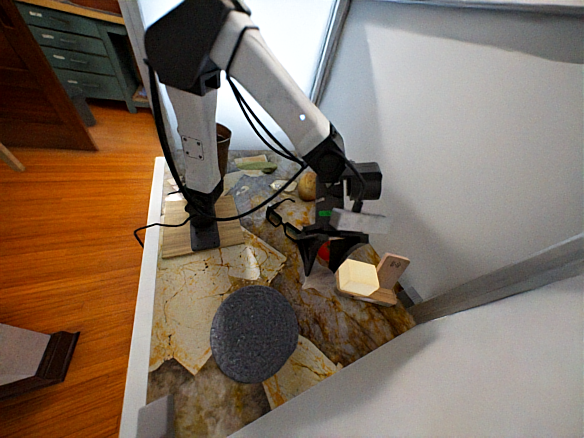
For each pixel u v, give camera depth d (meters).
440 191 0.412
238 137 0.796
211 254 0.472
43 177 1.376
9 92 1.279
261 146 0.868
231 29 0.205
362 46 0.547
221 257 0.472
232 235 0.513
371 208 0.595
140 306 0.368
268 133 0.281
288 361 0.358
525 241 0.309
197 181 0.383
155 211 0.526
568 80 0.255
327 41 0.624
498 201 0.332
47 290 0.934
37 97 1.333
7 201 1.196
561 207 0.273
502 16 0.300
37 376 0.671
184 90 0.258
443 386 0.139
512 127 0.306
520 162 0.303
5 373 0.584
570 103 0.256
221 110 0.695
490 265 0.352
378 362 0.290
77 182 1.412
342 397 0.215
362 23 0.537
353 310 0.454
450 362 0.172
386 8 0.468
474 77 0.339
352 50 0.582
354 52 0.576
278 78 0.238
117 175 1.546
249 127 0.781
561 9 0.237
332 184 0.314
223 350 0.343
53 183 1.360
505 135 0.314
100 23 1.706
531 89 0.283
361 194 0.252
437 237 0.430
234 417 0.295
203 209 0.412
